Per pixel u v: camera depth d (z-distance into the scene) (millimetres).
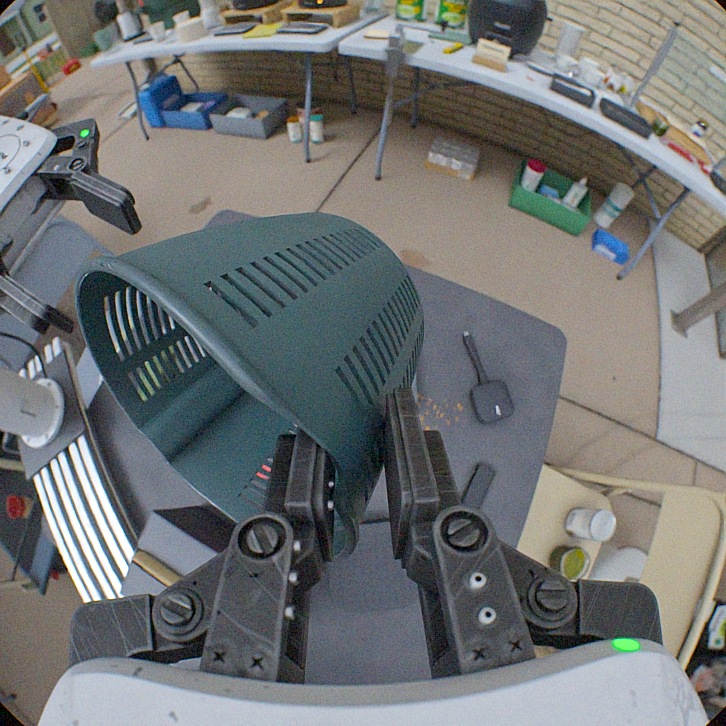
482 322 551
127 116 2011
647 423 1198
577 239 1563
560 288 1434
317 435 70
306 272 91
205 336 59
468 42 1018
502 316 556
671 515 467
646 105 933
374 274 115
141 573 283
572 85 892
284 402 64
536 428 486
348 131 1829
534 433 483
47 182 116
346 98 1959
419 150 1769
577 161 1681
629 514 1056
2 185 93
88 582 336
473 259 1470
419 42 985
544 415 494
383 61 1611
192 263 72
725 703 539
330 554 72
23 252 127
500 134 1786
